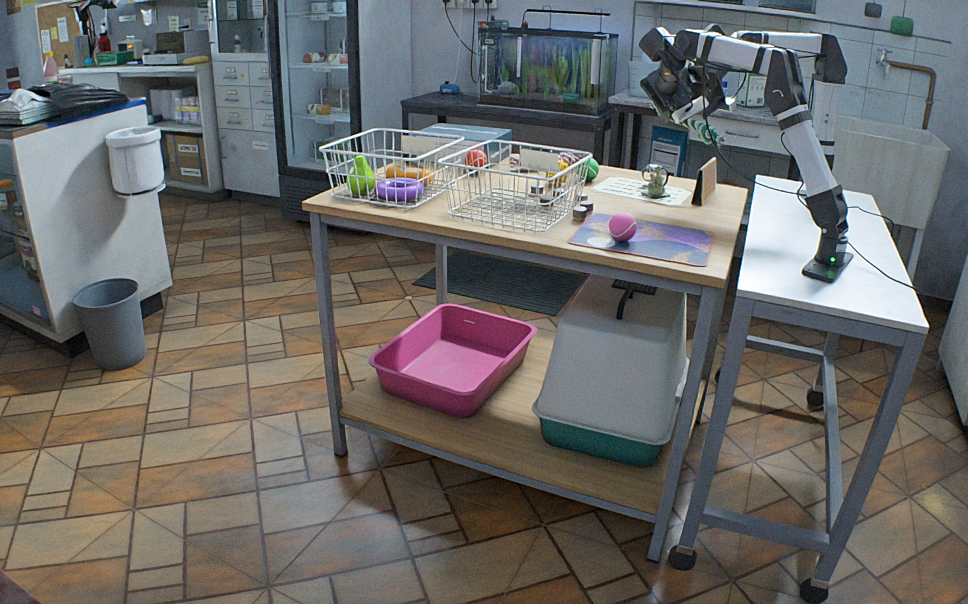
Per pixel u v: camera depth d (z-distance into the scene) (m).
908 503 1.672
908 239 2.793
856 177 2.373
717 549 1.573
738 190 1.749
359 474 1.842
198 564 1.495
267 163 3.898
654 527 1.501
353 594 1.448
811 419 2.075
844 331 1.132
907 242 2.800
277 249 3.402
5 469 1.733
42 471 1.746
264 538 1.594
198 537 1.578
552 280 3.076
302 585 1.463
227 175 4.090
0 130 1.945
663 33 1.431
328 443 1.966
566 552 1.583
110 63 4.169
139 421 2.013
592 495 1.554
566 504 1.743
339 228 3.698
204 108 3.860
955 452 1.865
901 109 2.603
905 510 1.647
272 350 2.461
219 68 3.791
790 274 1.259
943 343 2.260
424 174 1.654
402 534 1.634
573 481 1.582
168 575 1.452
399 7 3.359
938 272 2.780
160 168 2.317
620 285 1.762
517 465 1.637
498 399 1.904
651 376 1.517
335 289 2.965
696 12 2.863
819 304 1.135
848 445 1.938
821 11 2.615
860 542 1.554
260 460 1.877
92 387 2.175
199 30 3.882
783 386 2.265
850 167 2.369
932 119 2.552
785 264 1.307
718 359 2.442
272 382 2.261
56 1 4.773
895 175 2.295
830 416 1.742
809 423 2.055
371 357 1.902
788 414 2.106
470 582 1.494
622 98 2.683
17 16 5.138
